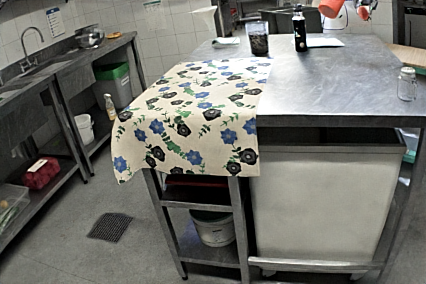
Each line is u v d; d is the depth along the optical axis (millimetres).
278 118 837
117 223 1904
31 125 1896
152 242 1715
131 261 1607
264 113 847
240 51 1478
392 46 1736
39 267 1624
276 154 974
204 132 928
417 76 3077
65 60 2555
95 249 1722
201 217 1277
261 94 964
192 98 1033
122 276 1518
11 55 2297
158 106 1026
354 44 1340
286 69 1140
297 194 1031
